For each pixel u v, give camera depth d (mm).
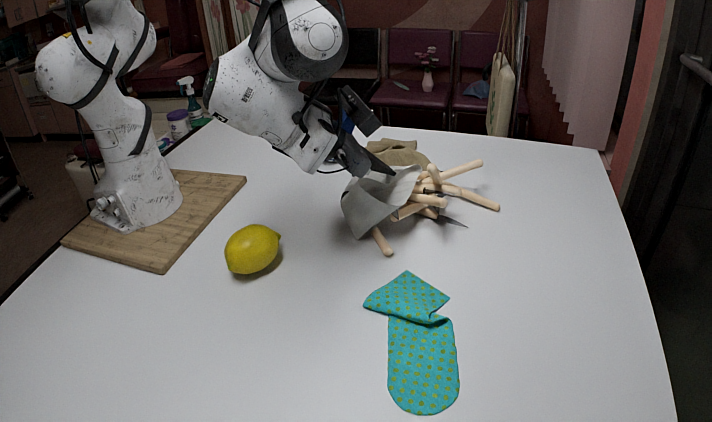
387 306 564
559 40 1740
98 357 512
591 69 1180
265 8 429
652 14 914
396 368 495
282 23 432
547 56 2005
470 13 2257
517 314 553
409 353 512
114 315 579
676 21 812
